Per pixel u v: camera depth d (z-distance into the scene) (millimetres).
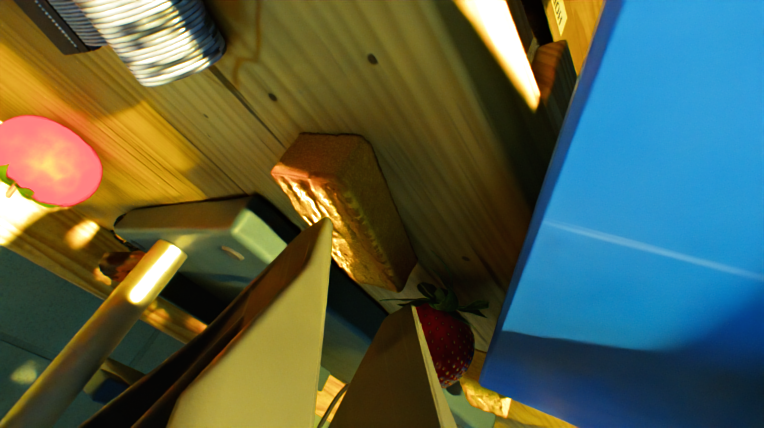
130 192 298
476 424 345
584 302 86
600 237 67
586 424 161
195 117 161
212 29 104
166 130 183
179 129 176
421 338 125
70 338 481
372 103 111
